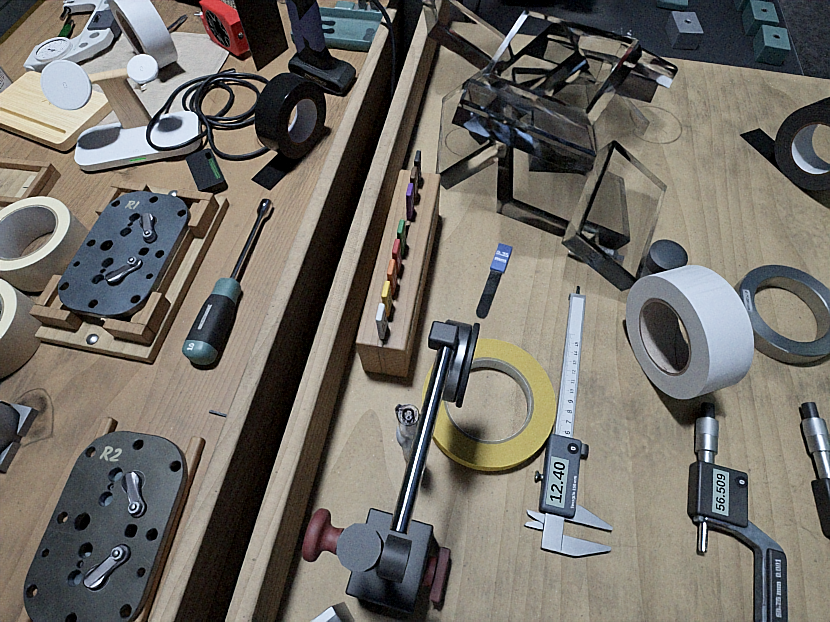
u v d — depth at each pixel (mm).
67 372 521
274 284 572
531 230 557
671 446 437
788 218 563
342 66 726
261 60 759
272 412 488
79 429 490
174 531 440
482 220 564
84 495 438
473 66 702
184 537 377
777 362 475
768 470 425
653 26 816
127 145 665
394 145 534
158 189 627
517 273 529
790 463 428
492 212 570
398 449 439
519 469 429
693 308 379
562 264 534
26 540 439
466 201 578
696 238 549
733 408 453
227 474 406
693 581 384
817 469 418
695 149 618
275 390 486
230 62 778
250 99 733
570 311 498
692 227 557
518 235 553
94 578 399
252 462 456
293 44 799
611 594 381
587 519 403
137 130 680
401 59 814
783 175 596
